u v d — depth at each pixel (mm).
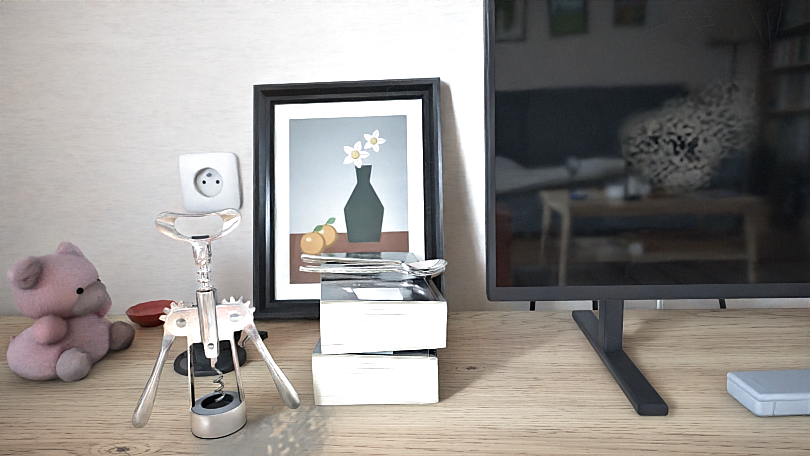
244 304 423
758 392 421
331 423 434
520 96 490
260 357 568
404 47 689
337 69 699
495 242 515
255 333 427
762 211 494
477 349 569
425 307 457
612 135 491
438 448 396
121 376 534
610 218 504
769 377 444
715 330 599
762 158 486
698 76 477
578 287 518
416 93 682
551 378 499
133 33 707
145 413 420
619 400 455
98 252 763
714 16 468
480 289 738
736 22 468
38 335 511
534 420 429
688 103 482
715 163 489
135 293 771
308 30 693
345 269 514
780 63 471
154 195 744
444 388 487
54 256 545
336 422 436
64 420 453
